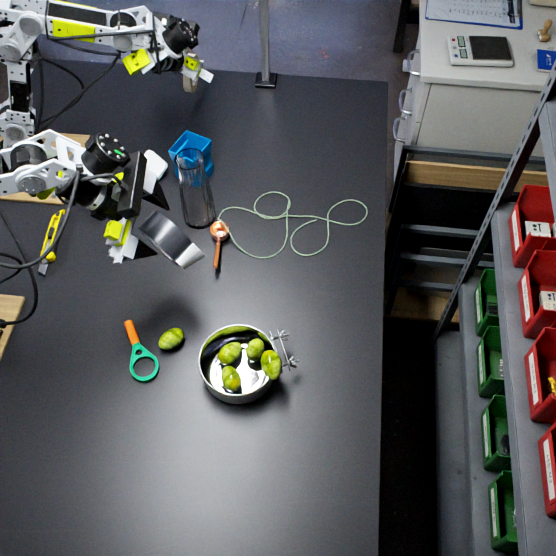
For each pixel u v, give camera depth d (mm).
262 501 1123
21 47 1267
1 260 1432
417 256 1808
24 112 1411
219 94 1750
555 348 1226
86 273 1409
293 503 1120
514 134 2006
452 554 1685
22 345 1307
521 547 1091
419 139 2078
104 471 1156
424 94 1922
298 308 1351
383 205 1514
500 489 1449
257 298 1367
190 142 1542
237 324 1254
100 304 1362
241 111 1709
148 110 1715
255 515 1109
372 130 1662
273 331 1320
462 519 1736
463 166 1928
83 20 1257
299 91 1754
